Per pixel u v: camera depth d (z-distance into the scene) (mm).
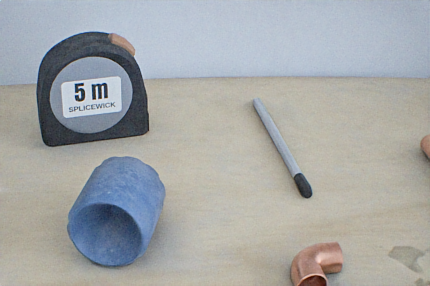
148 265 381
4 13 542
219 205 428
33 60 569
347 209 427
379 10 568
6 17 545
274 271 378
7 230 405
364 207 429
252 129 507
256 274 376
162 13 556
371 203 433
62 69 449
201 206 427
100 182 366
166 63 582
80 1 543
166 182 448
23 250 390
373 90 569
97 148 482
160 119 518
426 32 582
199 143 489
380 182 453
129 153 477
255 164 468
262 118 513
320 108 538
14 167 461
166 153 478
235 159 473
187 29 566
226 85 567
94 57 450
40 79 465
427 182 454
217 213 422
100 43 454
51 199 431
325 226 412
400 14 571
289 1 558
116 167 379
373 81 583
